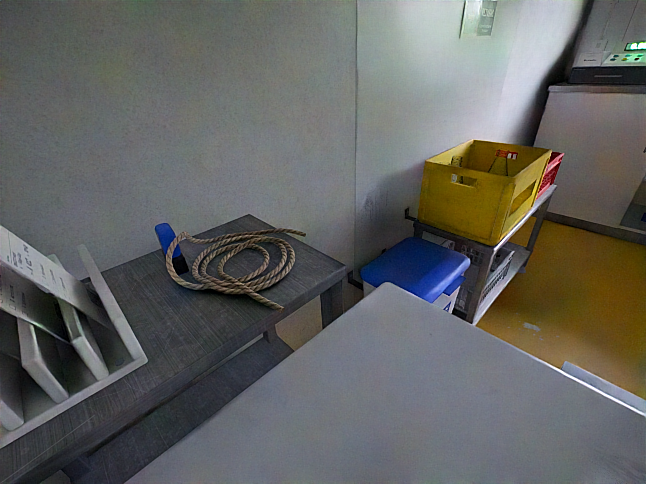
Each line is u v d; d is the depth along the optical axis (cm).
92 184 52.8
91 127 50.0
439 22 104.6
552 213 236.9
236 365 79.1
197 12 54.7
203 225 69.9
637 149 184.8
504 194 102.4
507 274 161.6
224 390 73.3
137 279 49.6
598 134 194.7
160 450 62.5
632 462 28.9
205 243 57.0
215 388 73.8
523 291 172.9
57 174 49.1
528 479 28.2
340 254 111.7
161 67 53.8
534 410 33.5
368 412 34.2
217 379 75.9
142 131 55.2
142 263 53.6
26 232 48.9
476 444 30.9
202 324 40.3
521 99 188.8
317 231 98.3
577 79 195.6
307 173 86.6
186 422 67.1
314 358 40.8
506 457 29.8
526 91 190.0
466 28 116.9
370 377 37.9
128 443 64.0
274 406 35.4
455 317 45.9
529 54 172.1
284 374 38.9
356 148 97.5
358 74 86.9
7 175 45.2
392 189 121.0
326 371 39.0
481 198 109.1
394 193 123.1
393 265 106.4
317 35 73.3
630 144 186.1
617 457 29.4
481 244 115.0
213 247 55.9
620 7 205.0
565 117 203.1
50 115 46.2
